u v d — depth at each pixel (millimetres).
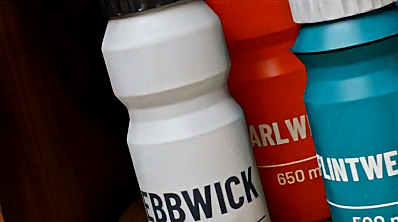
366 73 568
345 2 561
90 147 855
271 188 724
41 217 727
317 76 583
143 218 845
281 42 702
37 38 789
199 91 582
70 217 780
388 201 578
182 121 583
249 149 607
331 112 576
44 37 804
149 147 589
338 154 582
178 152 582
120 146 934
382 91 565
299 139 710
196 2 588
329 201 608
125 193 920
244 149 601
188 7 581
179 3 579
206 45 580
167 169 587
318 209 720
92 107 881
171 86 574
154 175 593
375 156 572
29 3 788
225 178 590
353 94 568
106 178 879
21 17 767
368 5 561
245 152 601
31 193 718
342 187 589
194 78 576
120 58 580
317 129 591
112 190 887
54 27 831
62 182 779
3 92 707
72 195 794
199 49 577
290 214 723
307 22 575
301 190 717
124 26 580
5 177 682
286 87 702
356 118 569
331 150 586
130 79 581
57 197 763
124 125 958
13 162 700
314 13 568
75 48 870
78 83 859
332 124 578
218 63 587
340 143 579
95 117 883
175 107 582
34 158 736
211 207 589
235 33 700
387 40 562
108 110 921
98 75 914
